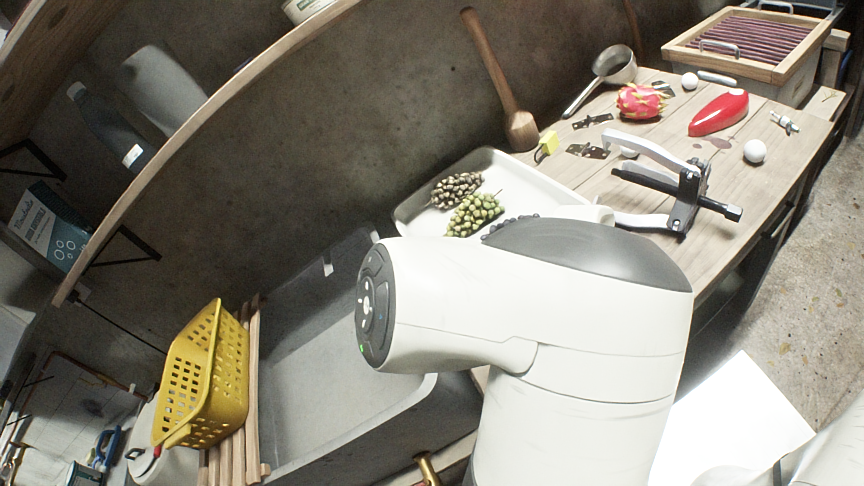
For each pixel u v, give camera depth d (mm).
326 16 385
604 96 769
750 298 806
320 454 434
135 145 426
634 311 103
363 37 610
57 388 702
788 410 315
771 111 435
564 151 705
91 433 862
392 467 589
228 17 484
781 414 319
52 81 347
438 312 138
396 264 150
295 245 825
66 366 685
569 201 571
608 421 103
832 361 600
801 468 125
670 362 104
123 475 651
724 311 933
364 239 828
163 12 422
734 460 326
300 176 733
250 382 587
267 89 597
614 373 103
